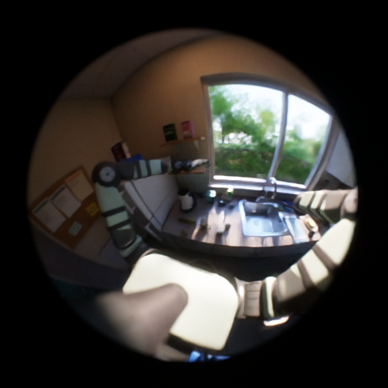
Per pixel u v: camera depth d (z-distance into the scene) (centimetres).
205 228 62.4
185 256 116.8
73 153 26.2
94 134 41.4
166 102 45.0
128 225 18.7
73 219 30.8
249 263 85.0
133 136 74.4
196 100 40.8
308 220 32.4
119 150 49.4
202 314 5.5
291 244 30.8
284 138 37.2
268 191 68.6
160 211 72.5
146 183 54.1
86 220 45.2
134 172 20.8
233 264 92.0
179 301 5.9
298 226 36.7
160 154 84.5
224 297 7.7
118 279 47.6
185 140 51.1
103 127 48.1
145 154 89.2
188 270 15.0
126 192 40.6
